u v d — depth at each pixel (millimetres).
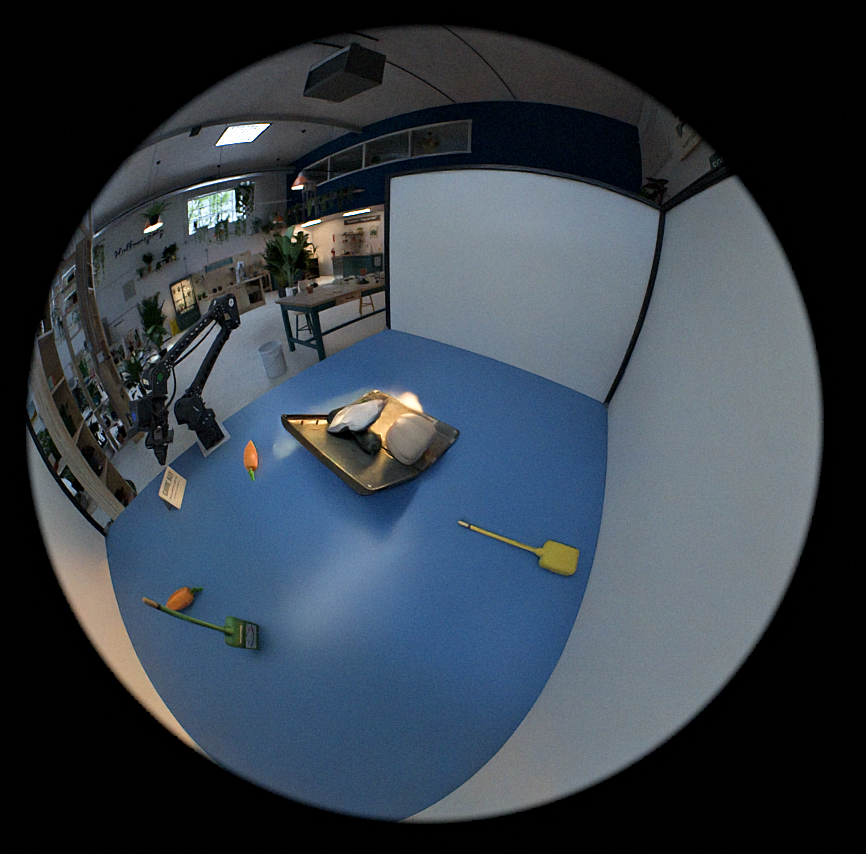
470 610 373
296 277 7758
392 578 420
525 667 273
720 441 161
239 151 2285
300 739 121
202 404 558
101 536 223
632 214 415
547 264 733
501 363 1077
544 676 250
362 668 278
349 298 2673
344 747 131
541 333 909
